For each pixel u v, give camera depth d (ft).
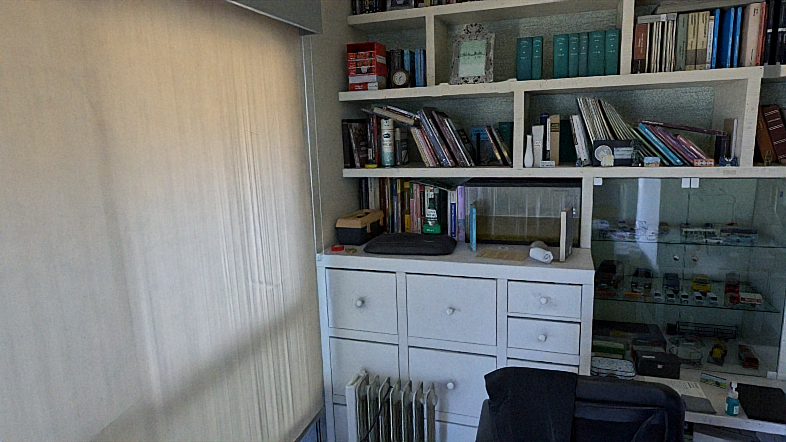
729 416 6.097
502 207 7.745
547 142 7.620
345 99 8.231
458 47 7.759
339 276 7.554
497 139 7.756
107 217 3.971
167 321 4.622
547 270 6.499
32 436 3.451
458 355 7.140
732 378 6.975
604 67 7.411
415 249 7.325
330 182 8.063
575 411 4.389
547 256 6.626
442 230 8.818
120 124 4.065
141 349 4.336
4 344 3.260
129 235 4.182
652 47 7.147
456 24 8.816
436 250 7.266
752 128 6.444
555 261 6.769
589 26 8.184
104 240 3.951
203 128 5.029
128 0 4.117
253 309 5.932
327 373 7.956
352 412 7.172
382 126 8.208
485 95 8.136
